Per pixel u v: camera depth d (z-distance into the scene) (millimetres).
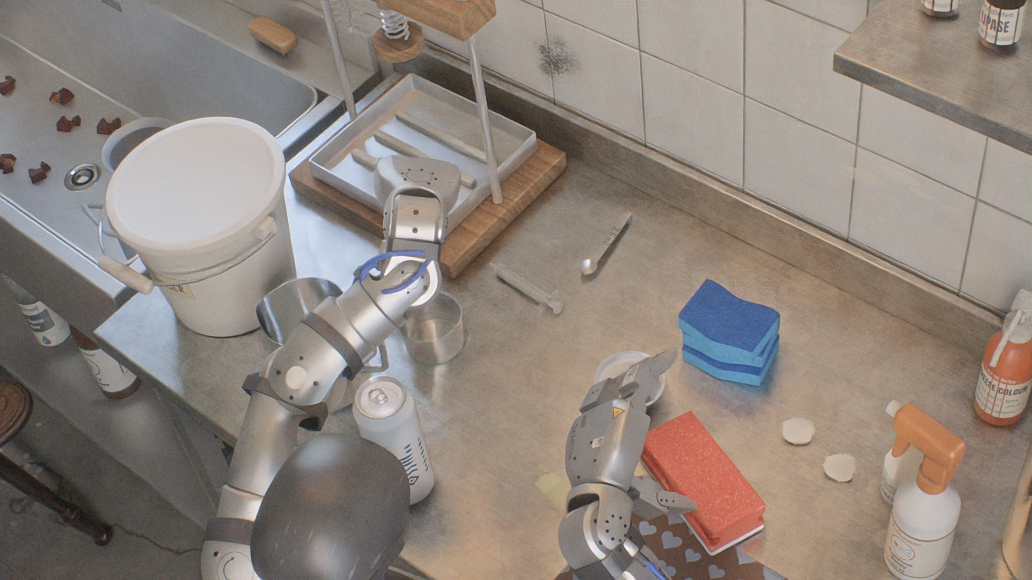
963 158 1469
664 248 1782
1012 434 1546
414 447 1497
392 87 1996
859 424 1577
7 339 2803
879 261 1641
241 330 1749
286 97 2197
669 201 1826
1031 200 1442
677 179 1784
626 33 1705
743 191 1758
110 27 2470
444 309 1725
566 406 1636
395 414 1451
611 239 1786
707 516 1462
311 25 2160
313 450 1121
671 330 1694
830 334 1666
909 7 1244
